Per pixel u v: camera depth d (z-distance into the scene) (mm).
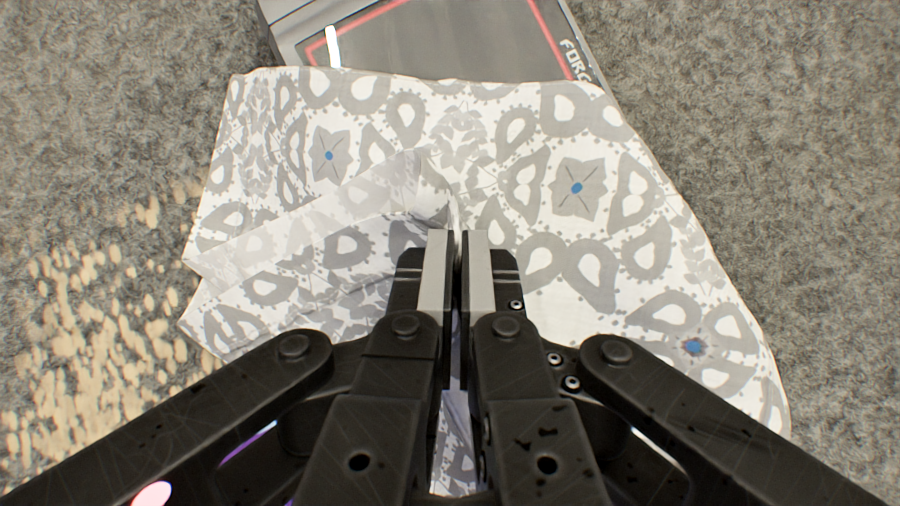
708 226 219
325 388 78
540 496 52
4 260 219
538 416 62
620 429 79
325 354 78
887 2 225
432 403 88
